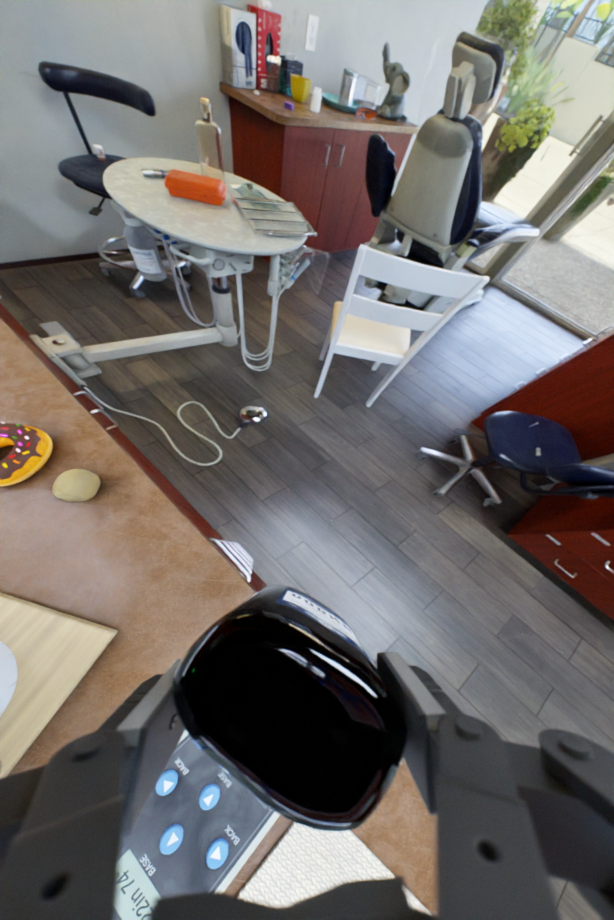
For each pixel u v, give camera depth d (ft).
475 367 6.739
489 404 6.185
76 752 0.174
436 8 5.556
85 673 0.893
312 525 4.140
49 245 5.493
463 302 3.103
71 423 1.288
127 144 4.897
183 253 2.667
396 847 0.843
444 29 5.919
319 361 5.836
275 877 0.768
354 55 5.501
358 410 5.388
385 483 4.718
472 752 0.180
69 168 4.043
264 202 2.945
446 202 4.203
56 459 1.199
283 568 3.788
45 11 3.541
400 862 0.830
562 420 4.528
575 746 0.180
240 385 5.145
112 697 0.884
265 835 0.807
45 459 1.147
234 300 6.268
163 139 5.082
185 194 2.776
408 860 0.835
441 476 5.004
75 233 5.548
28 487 1.127
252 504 4.123
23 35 3.597
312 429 4.972
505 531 4.659
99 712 0.863
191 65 4.530
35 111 4.122
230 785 0.794
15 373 1.356
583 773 0.165
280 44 4.853
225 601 1.065
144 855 0.685
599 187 10.055
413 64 6.160
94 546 1.072
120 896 0.643
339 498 4.429
